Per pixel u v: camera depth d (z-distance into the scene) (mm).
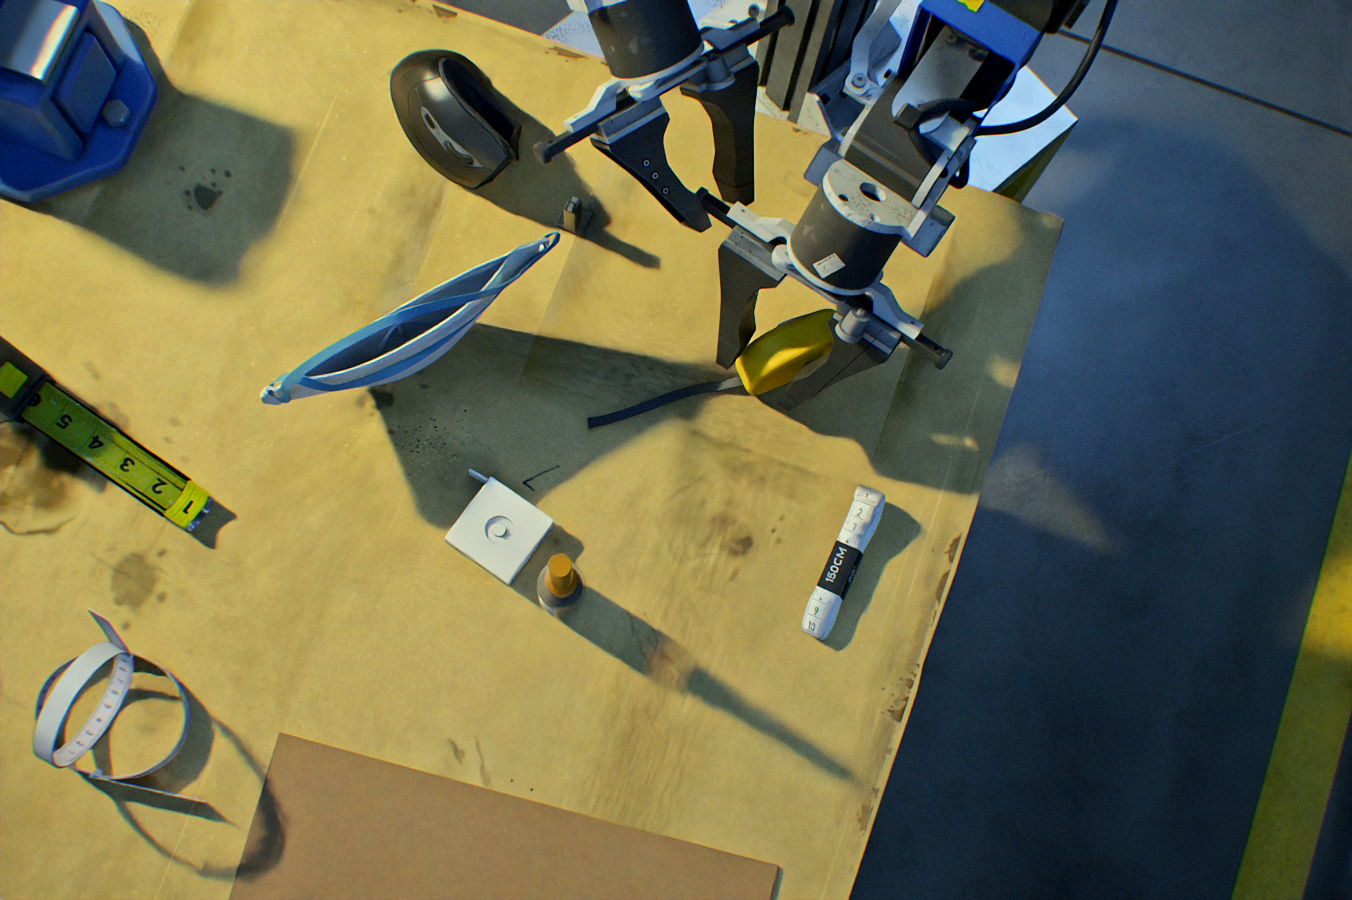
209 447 1037
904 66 920
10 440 1033
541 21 1942
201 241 1068
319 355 924
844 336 947
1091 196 1918
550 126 1095
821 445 1053
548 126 1095
